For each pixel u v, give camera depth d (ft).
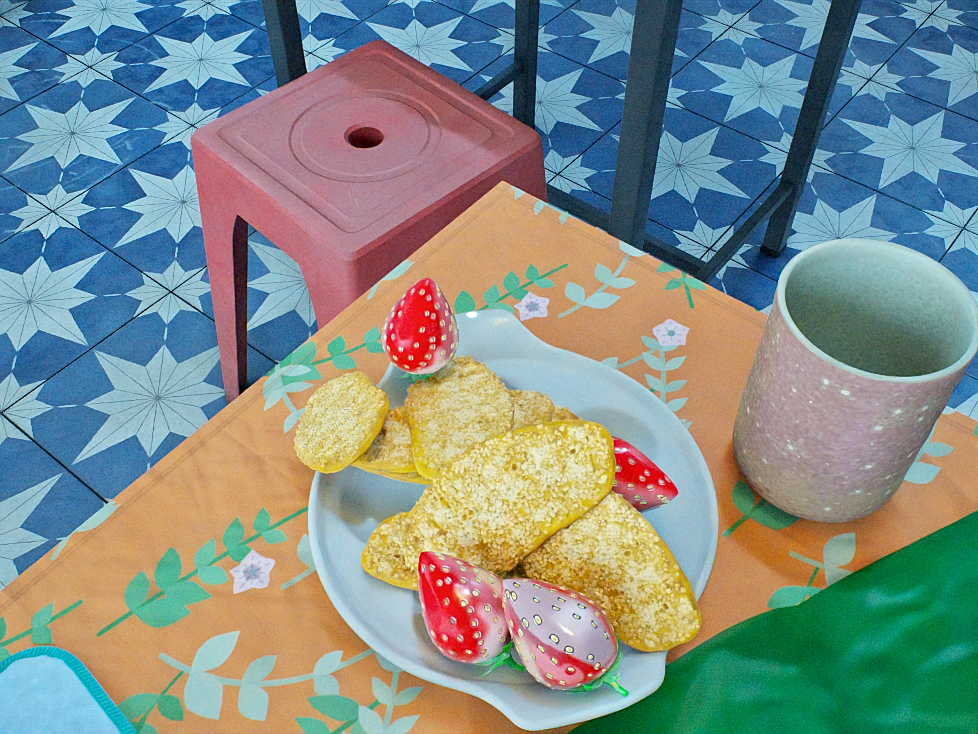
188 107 5.990
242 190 3.312
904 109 5.982
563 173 5.587
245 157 3.328
